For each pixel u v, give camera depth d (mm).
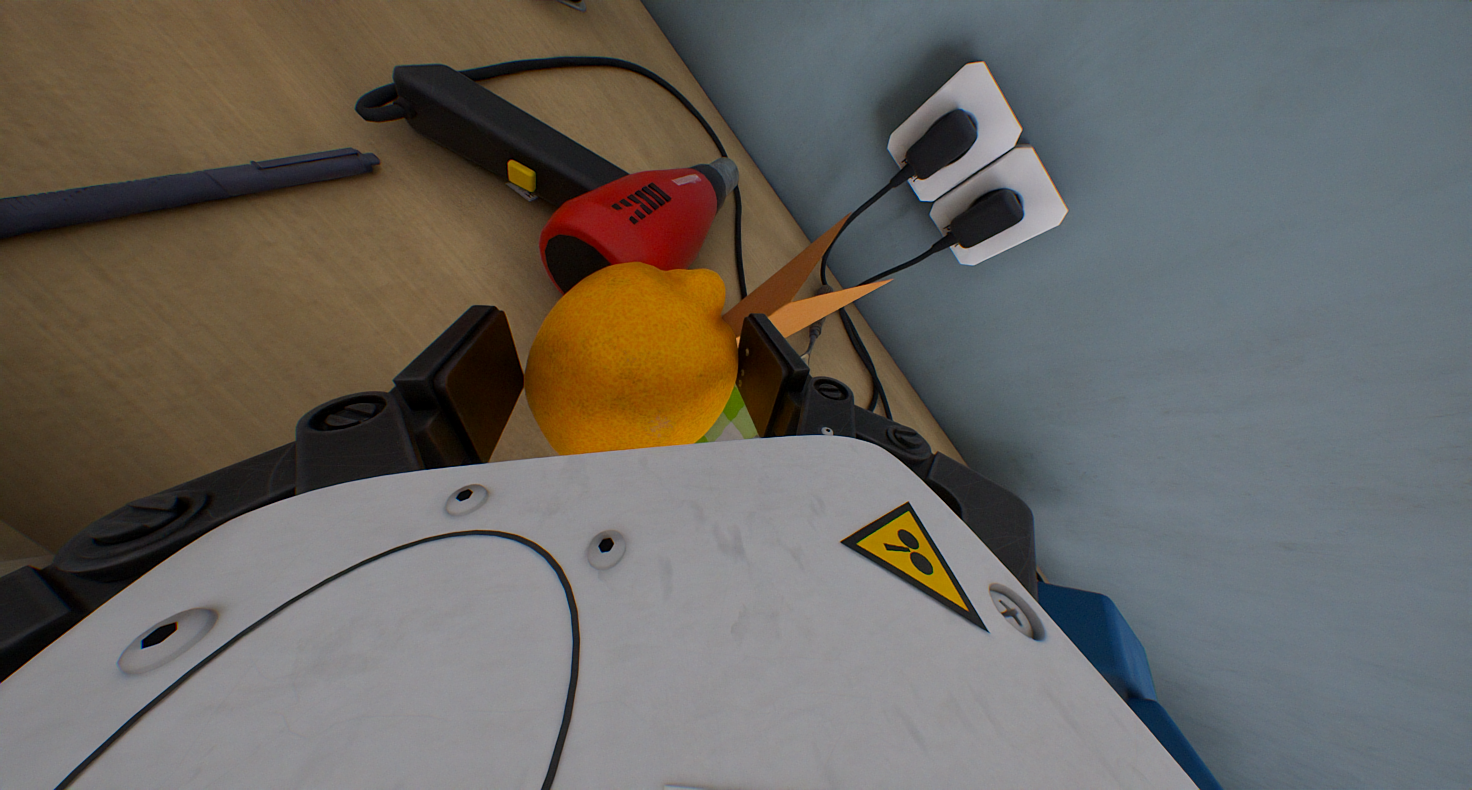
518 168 194
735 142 417
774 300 138
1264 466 309
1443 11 171
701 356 92
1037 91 263
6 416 102
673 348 87
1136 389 333
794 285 130
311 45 183
